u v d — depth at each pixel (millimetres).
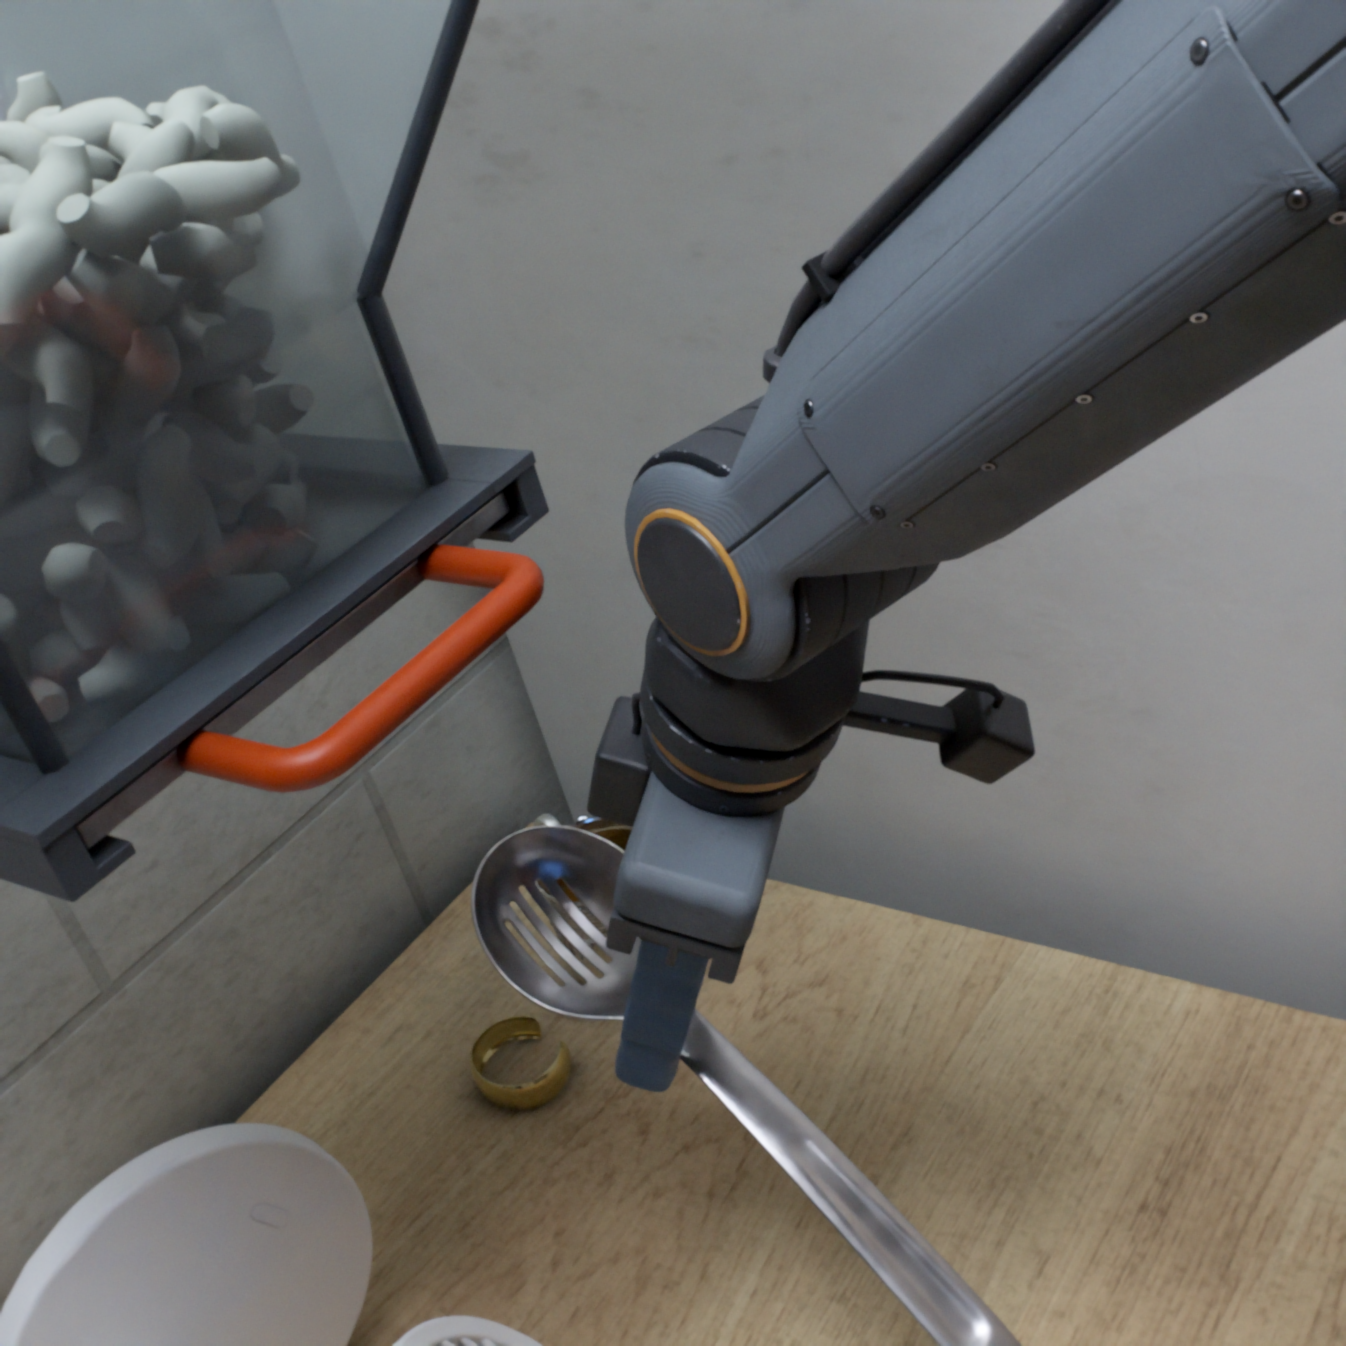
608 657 1094
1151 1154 808
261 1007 1013
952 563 886
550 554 1067
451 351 1010
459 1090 961
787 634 471
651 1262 828
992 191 356
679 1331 792
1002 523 414
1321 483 744
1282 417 737
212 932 976
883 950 968
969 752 558
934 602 908
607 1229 852
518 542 1078
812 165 795
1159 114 309
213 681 465
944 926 972
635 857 551
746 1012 954
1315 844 860
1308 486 748
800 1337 773
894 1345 758
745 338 877
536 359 973
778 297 850
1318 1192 771
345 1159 939
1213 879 911
